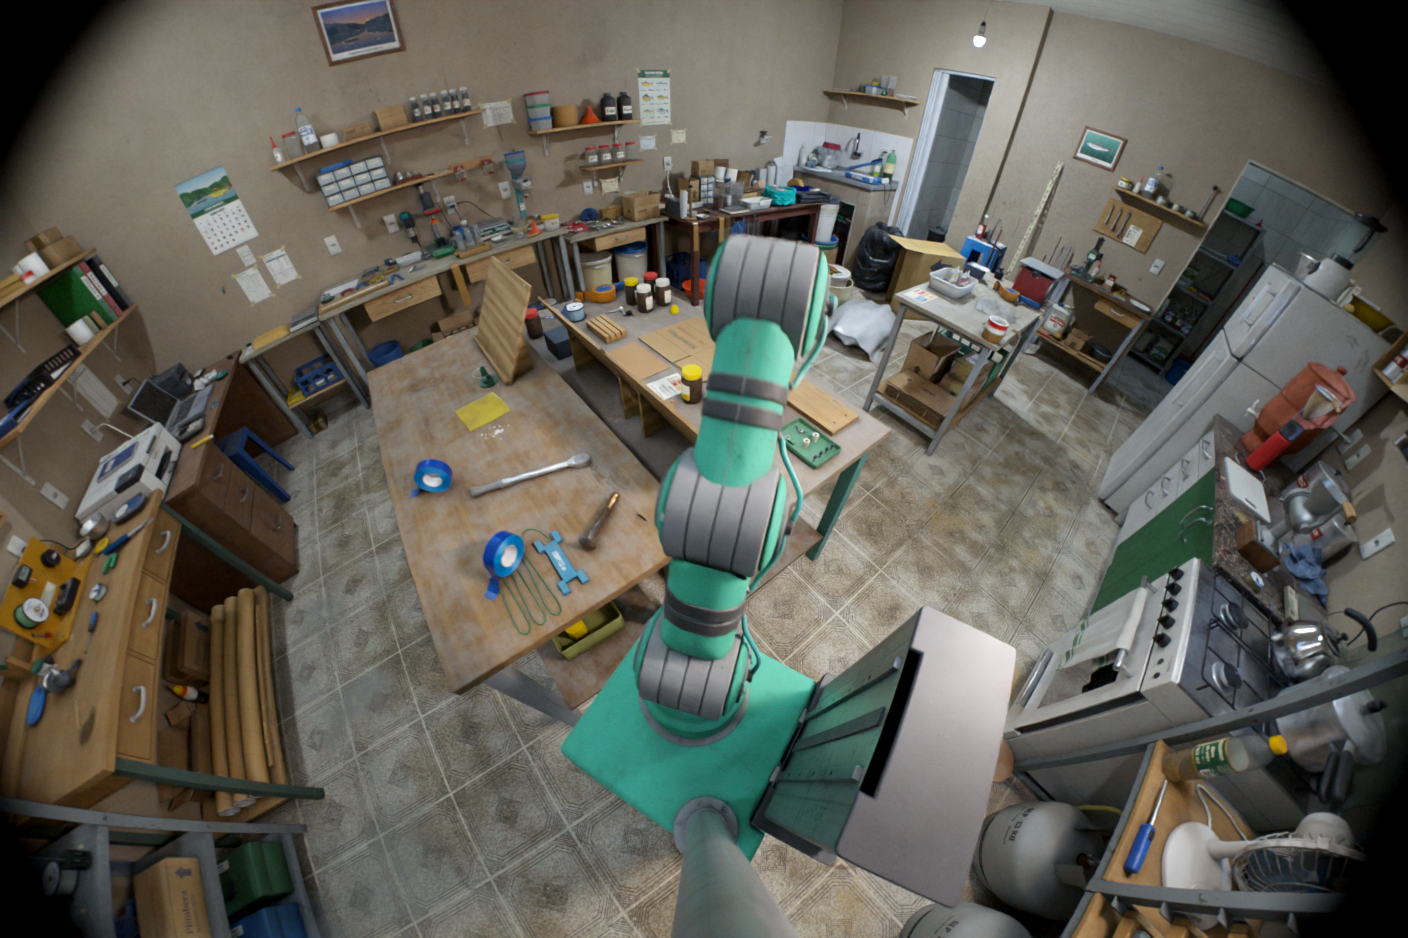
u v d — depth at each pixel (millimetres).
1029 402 2638
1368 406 696
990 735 254
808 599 1691
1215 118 1299
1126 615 886
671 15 2130
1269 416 979
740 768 518
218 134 1177
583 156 2586
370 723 1297
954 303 1865
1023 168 2546
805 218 3924
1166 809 518
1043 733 1006
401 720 1320
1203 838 445
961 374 2152
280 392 2231
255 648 1257
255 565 1509
